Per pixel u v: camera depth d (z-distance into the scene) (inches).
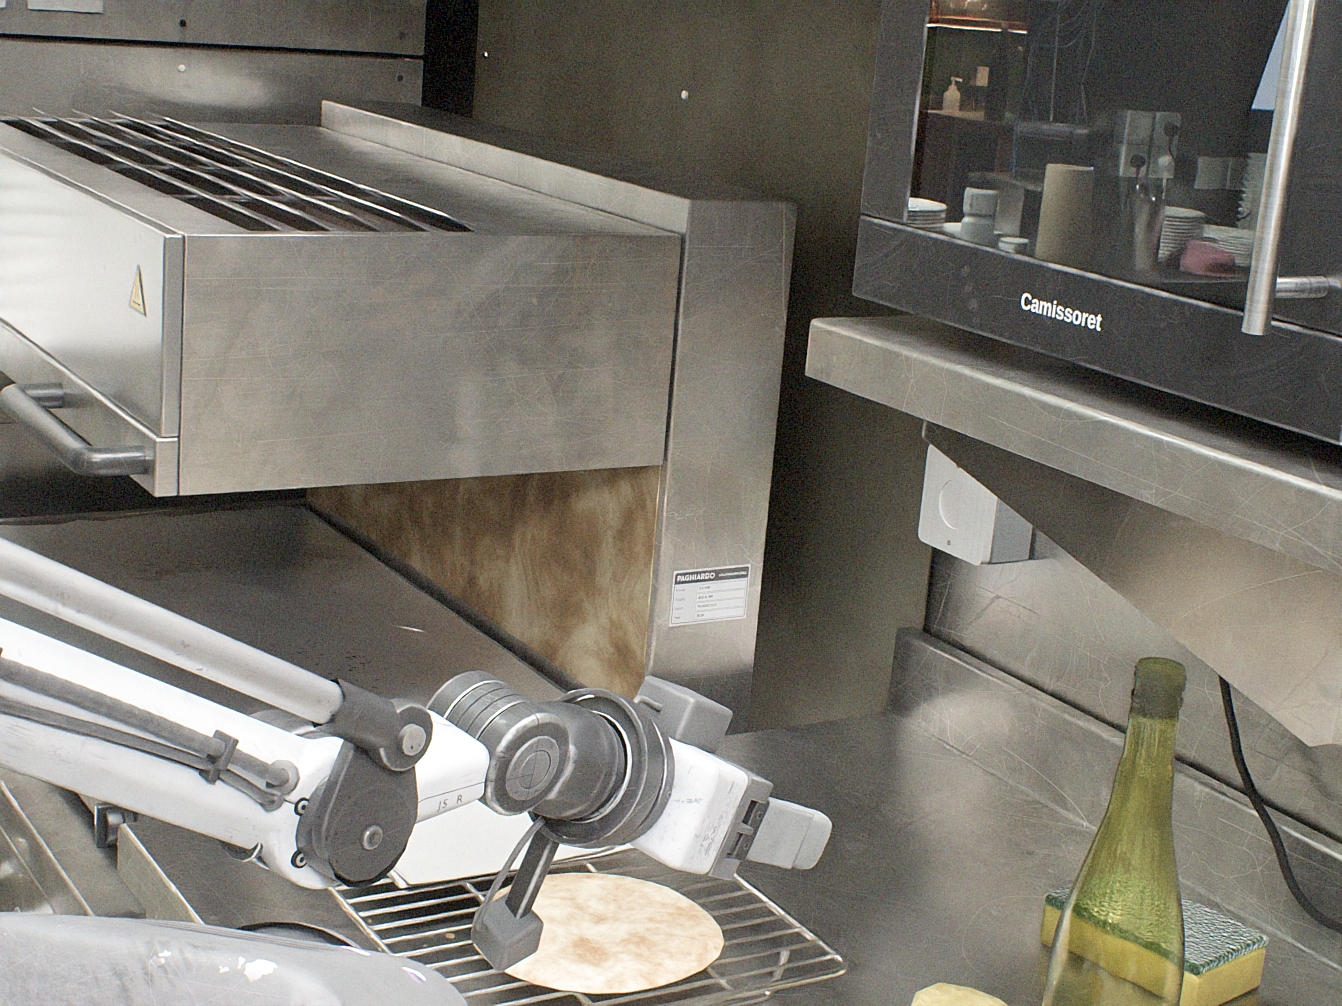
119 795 28.18
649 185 70.53
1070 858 62.89
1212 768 61.99
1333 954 57.19
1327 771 58.23
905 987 54.02
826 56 75.57
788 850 39.22
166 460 60.61
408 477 64.91
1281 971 56.72
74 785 27.69
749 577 72.94
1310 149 36.54
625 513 72.40
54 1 89.75
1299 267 36.94
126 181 69.21
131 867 58.79
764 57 78.92
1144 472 39.53
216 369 60.69
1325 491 35.88
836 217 75.71
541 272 65.48
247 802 29.45
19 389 67.04
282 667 27.74
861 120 74.05
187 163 90.15
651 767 35.64
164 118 85.92
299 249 61.06
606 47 88.89
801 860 39.96
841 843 62.54
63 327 68.22
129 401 62.64
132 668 74.63
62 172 70.10
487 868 55.10
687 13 83.29
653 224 69.67
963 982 54.56
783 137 78.21
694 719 37.29
